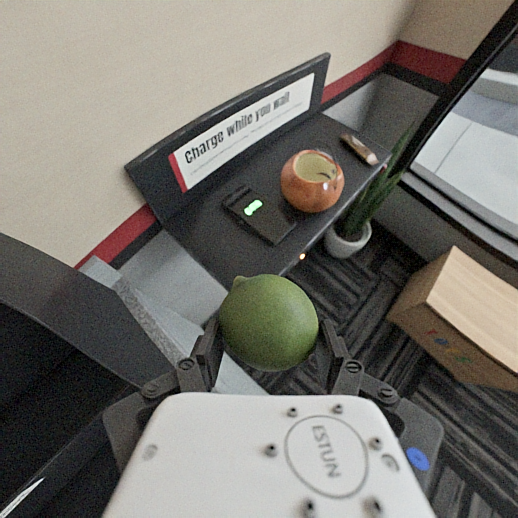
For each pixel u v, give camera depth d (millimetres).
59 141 242
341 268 1442
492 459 1026
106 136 279
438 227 1127
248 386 798
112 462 328
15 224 260
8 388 248
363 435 73
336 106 723
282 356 135
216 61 320
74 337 200
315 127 593
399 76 787
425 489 70
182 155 389
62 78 213
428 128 832
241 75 374
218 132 414
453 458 1023
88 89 231
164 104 312
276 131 550
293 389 1176
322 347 146
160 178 388
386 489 58
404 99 830
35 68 199
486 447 1042
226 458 66
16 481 239
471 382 1079
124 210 392
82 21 202
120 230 414
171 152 367
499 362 831
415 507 56
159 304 694
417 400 1127
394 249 1493
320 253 1481
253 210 467
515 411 1103
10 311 189
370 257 1470
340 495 56
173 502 55
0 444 251
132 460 67
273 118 504
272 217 460
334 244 1325
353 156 550
